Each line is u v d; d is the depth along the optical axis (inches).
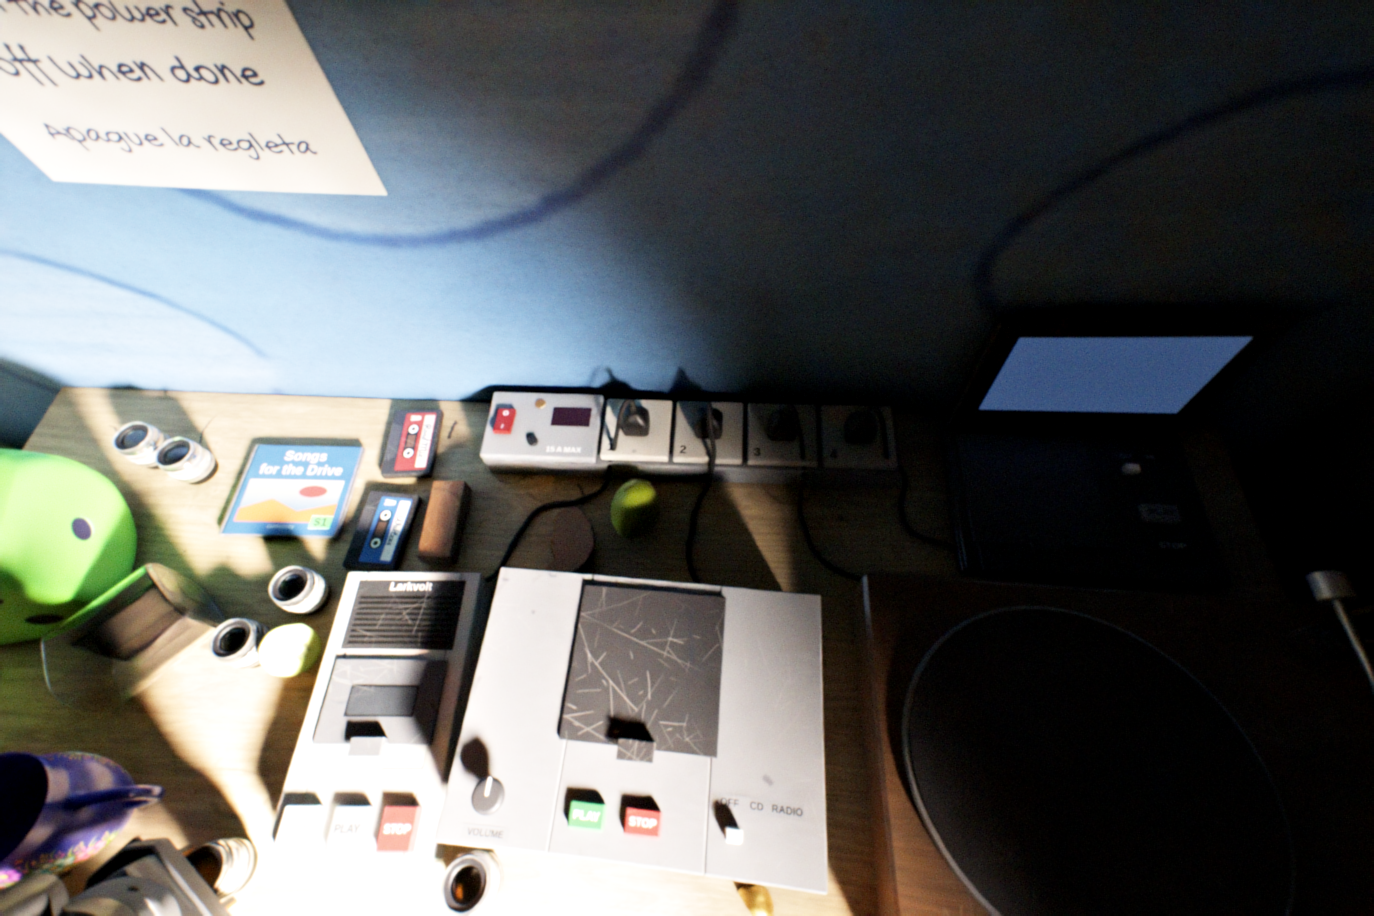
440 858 25.53
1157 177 21.75
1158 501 29.85
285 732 28.59
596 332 30.15
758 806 21.94
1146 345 26.92
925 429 33.56
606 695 23.69
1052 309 27.00
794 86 19.71
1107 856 21.92
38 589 27.82
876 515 31.52
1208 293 25.89
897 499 31.85
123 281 29.91
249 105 21.68
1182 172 21.58
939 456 32.80
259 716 28.97
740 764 22.55
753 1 17.88
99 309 31.81
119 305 31.41
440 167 23.08
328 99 21.19
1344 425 30.91
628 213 24.09
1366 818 22.76
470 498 33.27
